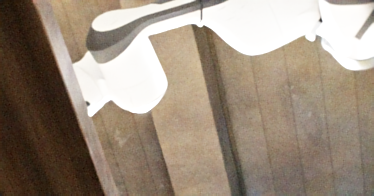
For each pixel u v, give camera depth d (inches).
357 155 187.02
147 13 68.29
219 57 169.95
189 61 153.20
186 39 150.06
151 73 69.47
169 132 164.37
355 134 183.01
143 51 68.67
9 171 42.00
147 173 191.19
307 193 194.89
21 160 41.50
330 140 184.20
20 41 36.87
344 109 178.47
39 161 41.53
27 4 35.63
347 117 179.90
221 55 169.62
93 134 41.90
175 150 167.44
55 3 161.99
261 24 68.92
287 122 180.96
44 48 37.10
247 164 189.09
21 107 39.30
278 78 173.27
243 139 184.24
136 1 145.00
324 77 173.00
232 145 185.41
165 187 194.04
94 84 71.30
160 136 165.07
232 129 182.39
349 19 66.37
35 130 40.22
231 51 168.96
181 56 152.49
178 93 158.04
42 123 39.93
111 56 67.80
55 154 41.22
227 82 174.06
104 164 43.27
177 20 68.28
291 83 174.08
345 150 186.08
